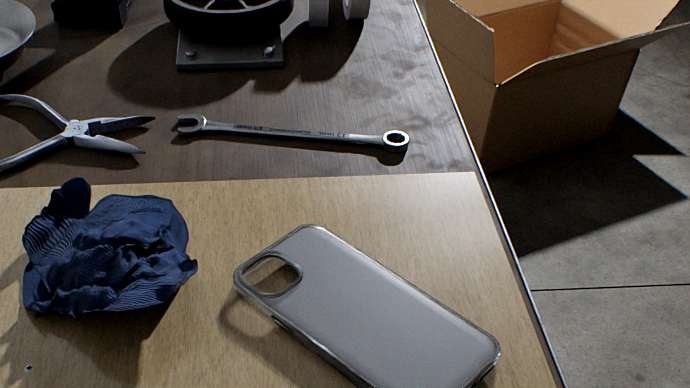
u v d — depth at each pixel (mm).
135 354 435
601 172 2028
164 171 561
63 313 437
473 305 461
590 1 2069
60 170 563
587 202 1938
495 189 1977
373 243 501
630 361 1567
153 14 743
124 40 706
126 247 458
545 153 2069
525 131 1965
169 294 425
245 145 584
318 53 687
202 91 641
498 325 449
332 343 426
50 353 435
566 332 1625
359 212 524
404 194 538
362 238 505
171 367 428
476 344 425
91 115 615
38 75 661
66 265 465
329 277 464
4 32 694
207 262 489
